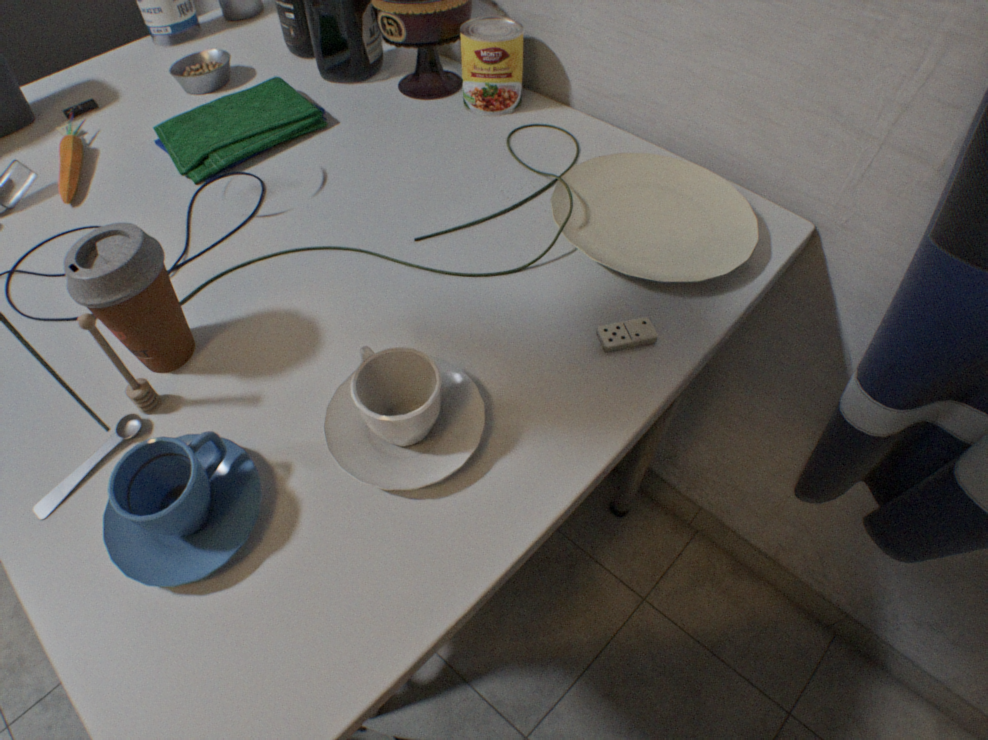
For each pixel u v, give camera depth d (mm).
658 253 557
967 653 801
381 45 783
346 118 724
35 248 586
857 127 504
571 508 419
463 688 976
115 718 320
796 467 848
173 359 472
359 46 737
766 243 575
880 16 434
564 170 647
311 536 396
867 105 486
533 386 470
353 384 398
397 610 366
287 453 435
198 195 633
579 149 674
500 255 562
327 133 703
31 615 356
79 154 668
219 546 380
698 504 1102
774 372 772
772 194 616
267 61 843
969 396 505
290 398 465
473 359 487
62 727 914
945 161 466
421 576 379
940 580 758
